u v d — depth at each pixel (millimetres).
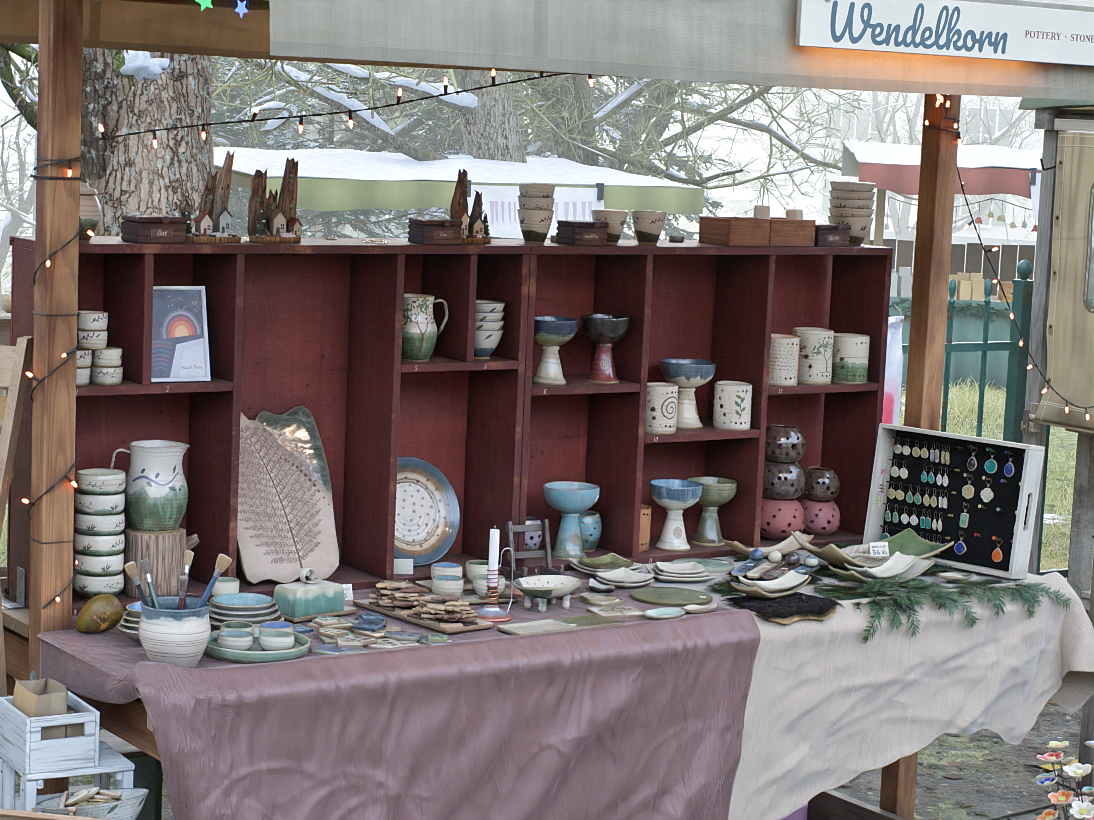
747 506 5856
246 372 5203
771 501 5921
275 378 5247
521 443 5402
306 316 5271
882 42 4375
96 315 4783
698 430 5744
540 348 5654
